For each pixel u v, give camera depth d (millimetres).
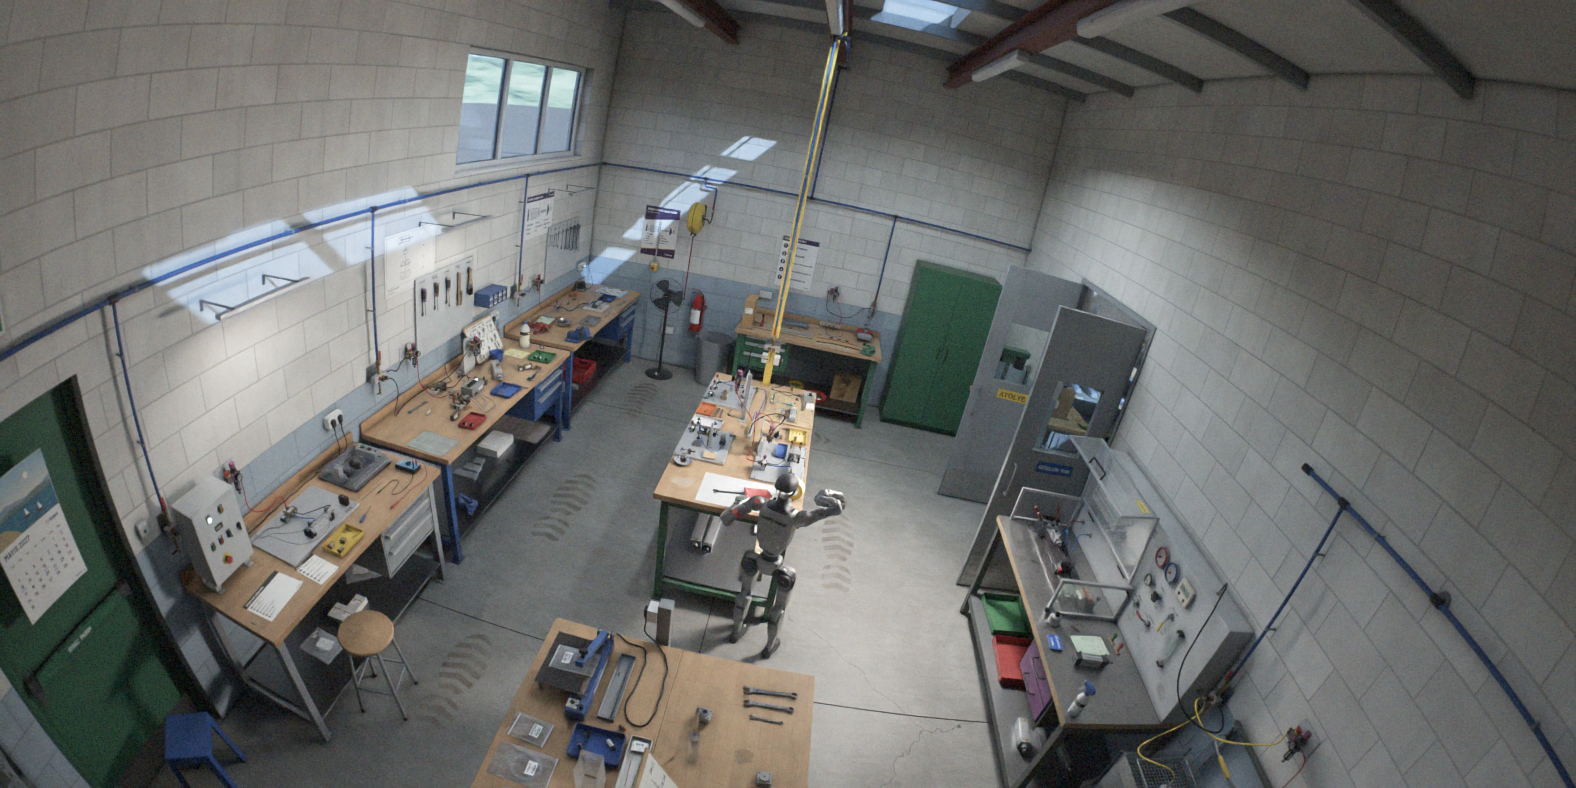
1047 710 2830
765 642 3860
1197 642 2467
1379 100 1779
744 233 6915
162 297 1594
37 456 939
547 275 5969
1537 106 878
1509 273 1143
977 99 6157
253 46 1676
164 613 1669
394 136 3024
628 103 6342
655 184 6720
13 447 850
